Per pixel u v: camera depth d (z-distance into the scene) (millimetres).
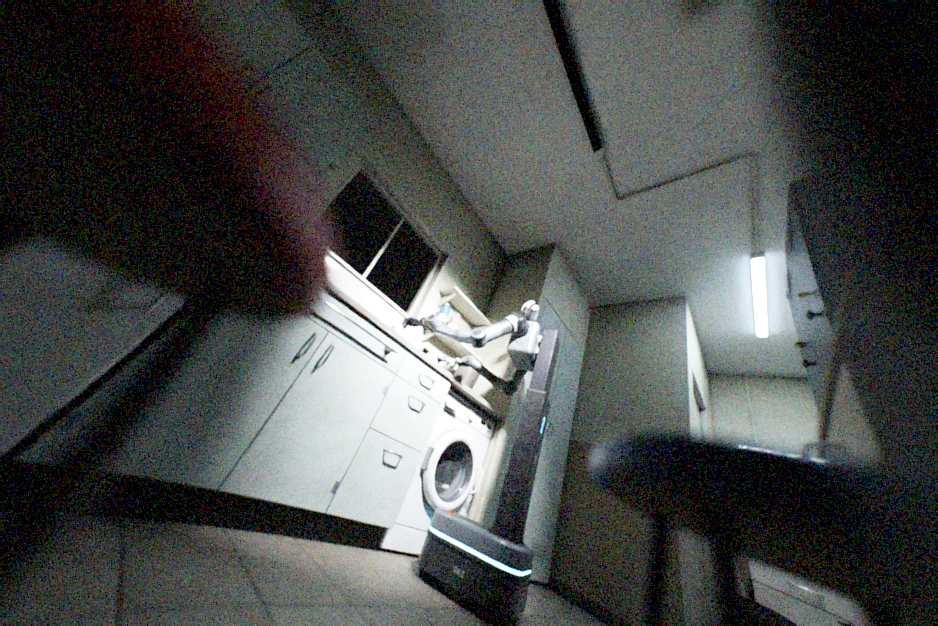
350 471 1303
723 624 188
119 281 886
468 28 1934
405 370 1561
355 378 1356
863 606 284
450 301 2665
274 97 1474
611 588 2150
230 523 1053
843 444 534
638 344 3057
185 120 92
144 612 598
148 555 764
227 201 113
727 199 2231
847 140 54
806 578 311
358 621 804
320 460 1218
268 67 1472
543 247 3141
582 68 1899
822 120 60
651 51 1752
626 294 3327
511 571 1221
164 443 916
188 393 958
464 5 1860
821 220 59
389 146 2347
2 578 135
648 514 360
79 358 830
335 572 1025
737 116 1861
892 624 274
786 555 264
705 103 1854
